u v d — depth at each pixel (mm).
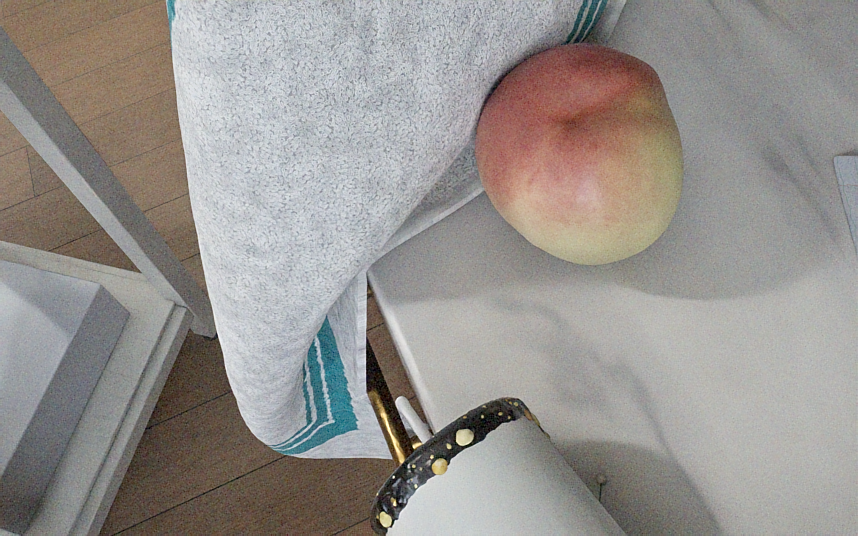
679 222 340
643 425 297
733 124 363
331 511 1114
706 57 385
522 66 311
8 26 1733
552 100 293
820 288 317
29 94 778
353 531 1096
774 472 283
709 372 305
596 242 293
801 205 337
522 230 309
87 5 1738
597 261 306
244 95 261
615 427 298
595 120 288
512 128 295
